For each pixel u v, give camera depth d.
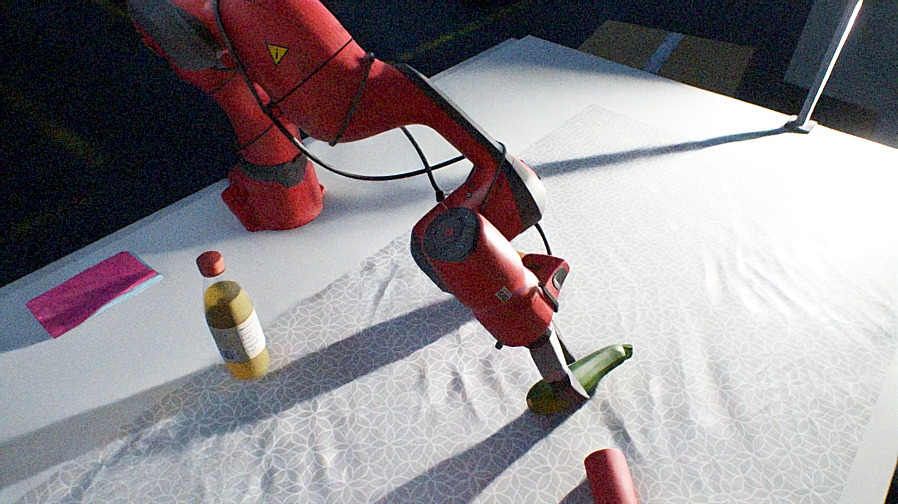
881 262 1.081
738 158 1.342
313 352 0.913
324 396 0.852
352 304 0.990
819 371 0.894
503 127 1.441
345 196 1.222
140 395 0.853
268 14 0.560
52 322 0.944
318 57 0.580
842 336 0.946
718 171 1.301
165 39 0.604
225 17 0.568
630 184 1.261
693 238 1.128
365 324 0.957
